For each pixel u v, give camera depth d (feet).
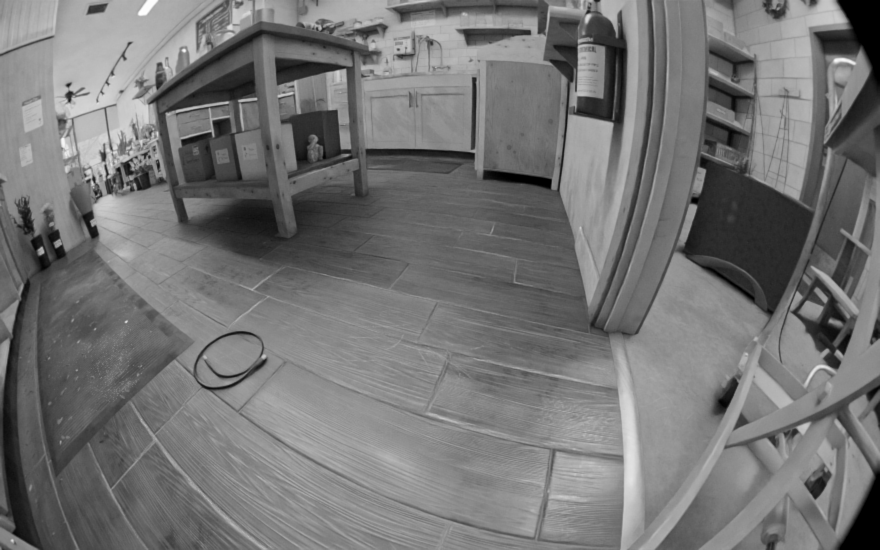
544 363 1.816
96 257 3.823
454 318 2.284
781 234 1.480
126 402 1.372
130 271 3.196
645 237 1.545
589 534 0.814
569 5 2.489
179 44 9.846
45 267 3.679
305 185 3.860
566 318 2.203
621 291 1.803
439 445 1.372
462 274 2.854
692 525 0.600
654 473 0.967
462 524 0.995
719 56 3.822
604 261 2.131
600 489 1.002
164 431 1.269
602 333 2.005
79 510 0.538
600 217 2.401
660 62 0.971
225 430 1.375
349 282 2.782
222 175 3.896
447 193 5.418
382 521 1.018
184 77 2.976
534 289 2.588
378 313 2.366
